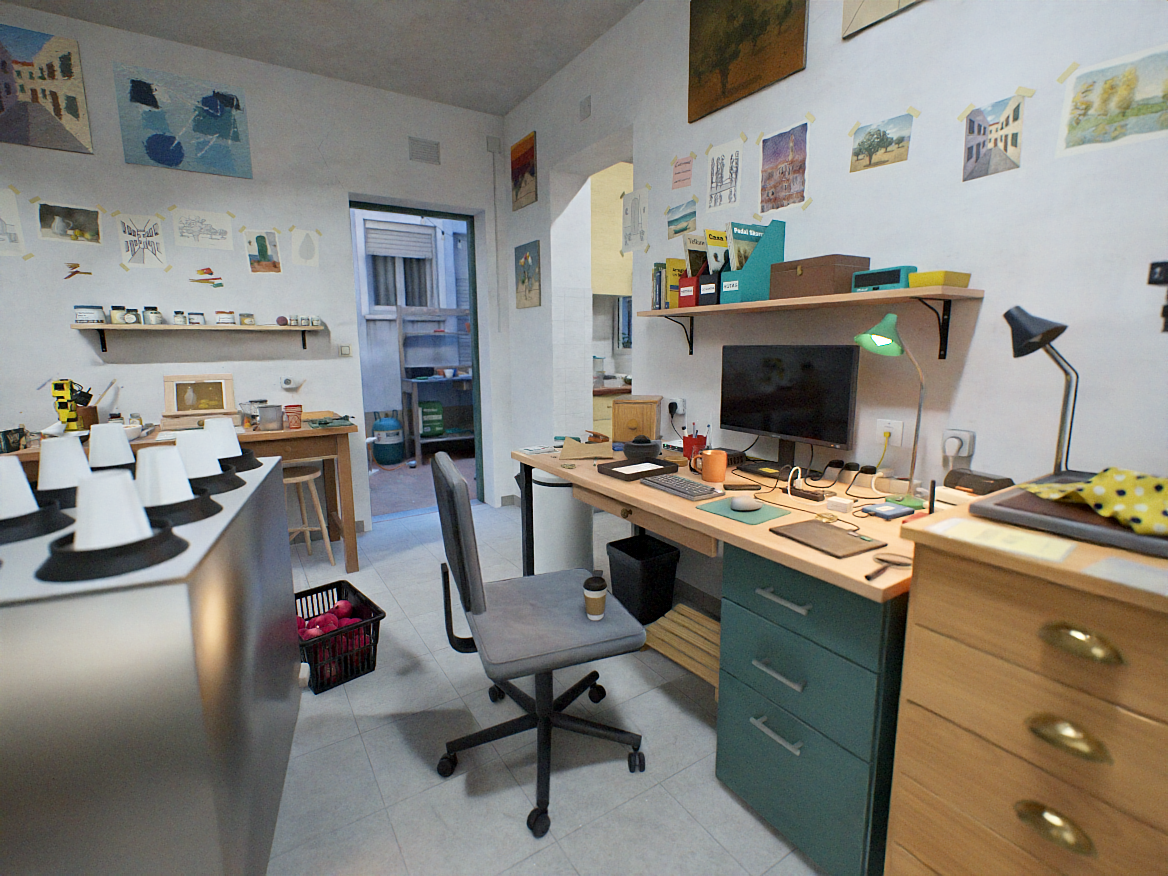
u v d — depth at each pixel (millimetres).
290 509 3333
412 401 5471
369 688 1944
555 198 3337
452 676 2010
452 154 3581
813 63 1823
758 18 1963
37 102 2526
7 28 2446
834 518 1408
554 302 3421
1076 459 1344
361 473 3530
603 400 3748
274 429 2657
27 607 735
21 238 2566
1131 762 759
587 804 1446
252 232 3048
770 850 1311
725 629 1412
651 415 2400
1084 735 794
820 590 1165
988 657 896
